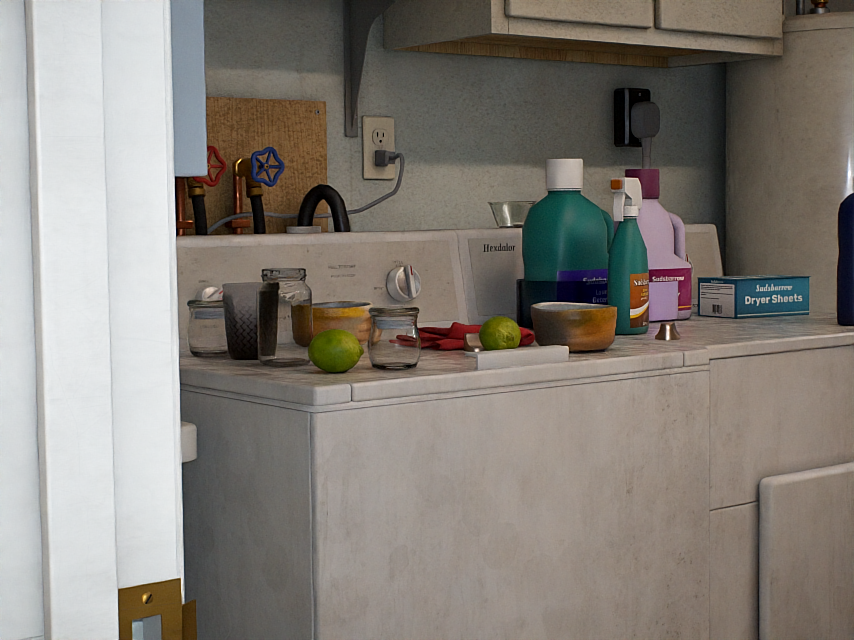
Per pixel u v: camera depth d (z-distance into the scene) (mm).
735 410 2334
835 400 2482
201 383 2024
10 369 696
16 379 698
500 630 2011
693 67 3321
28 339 701
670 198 3298
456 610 1963
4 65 687
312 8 2716
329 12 2738
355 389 1849
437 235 2649
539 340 2219
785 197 3047
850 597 2482
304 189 2701
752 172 3112
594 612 2115
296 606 1869
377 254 2563
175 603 753
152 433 742
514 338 2154
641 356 2148
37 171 689
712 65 3358
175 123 931
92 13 700
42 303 693
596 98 3149
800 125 3016
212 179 2460
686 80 3310
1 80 687
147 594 742
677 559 2212
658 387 2170
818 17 2983
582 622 2102
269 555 1912
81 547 710
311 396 1817
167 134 746
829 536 2440
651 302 2736
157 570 747
